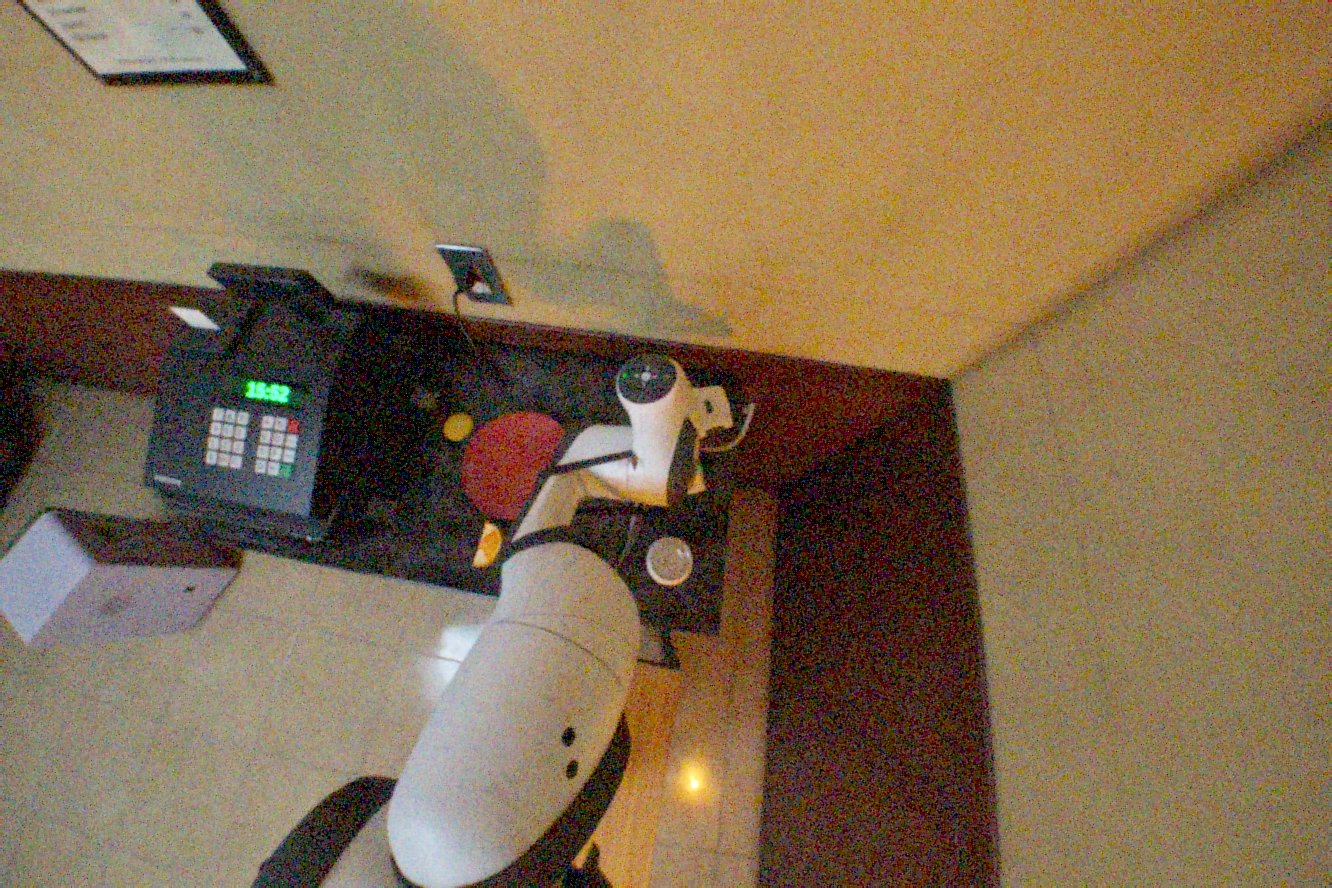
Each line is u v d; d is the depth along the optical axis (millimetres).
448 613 1461
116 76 367
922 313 550
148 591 1224
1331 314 249
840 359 691
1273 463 276
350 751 1295
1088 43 256
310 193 506
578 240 524
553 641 210
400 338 699
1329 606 233
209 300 596
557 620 221
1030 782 431
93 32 326
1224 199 323
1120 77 269
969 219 405
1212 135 286
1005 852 441
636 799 676
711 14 285
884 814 666
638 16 292
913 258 465
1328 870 202
